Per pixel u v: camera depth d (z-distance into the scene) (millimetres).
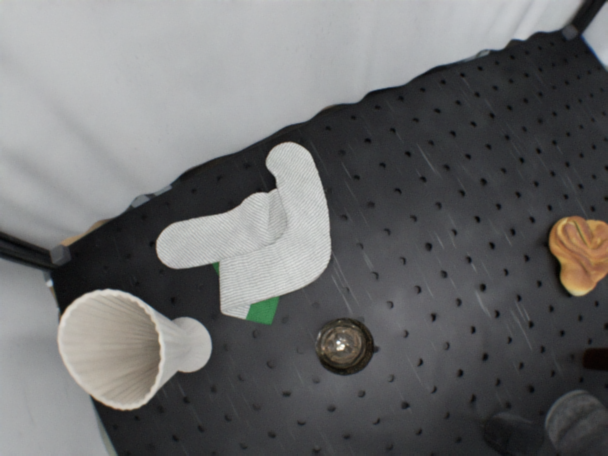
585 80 704
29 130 356
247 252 603
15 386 383
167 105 472
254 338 576
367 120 671
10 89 298
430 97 684
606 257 549
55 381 478
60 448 412
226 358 568
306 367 564
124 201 617
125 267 607
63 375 507
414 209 627
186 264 603
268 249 592
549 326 568
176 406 547
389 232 624
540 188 634
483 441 522
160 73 411
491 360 558
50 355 509
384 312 584
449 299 587
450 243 611
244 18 388
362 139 661
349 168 647
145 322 472
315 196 629
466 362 559
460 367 558
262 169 649
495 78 698
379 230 618
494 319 576
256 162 652
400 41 563
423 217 623
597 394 529
